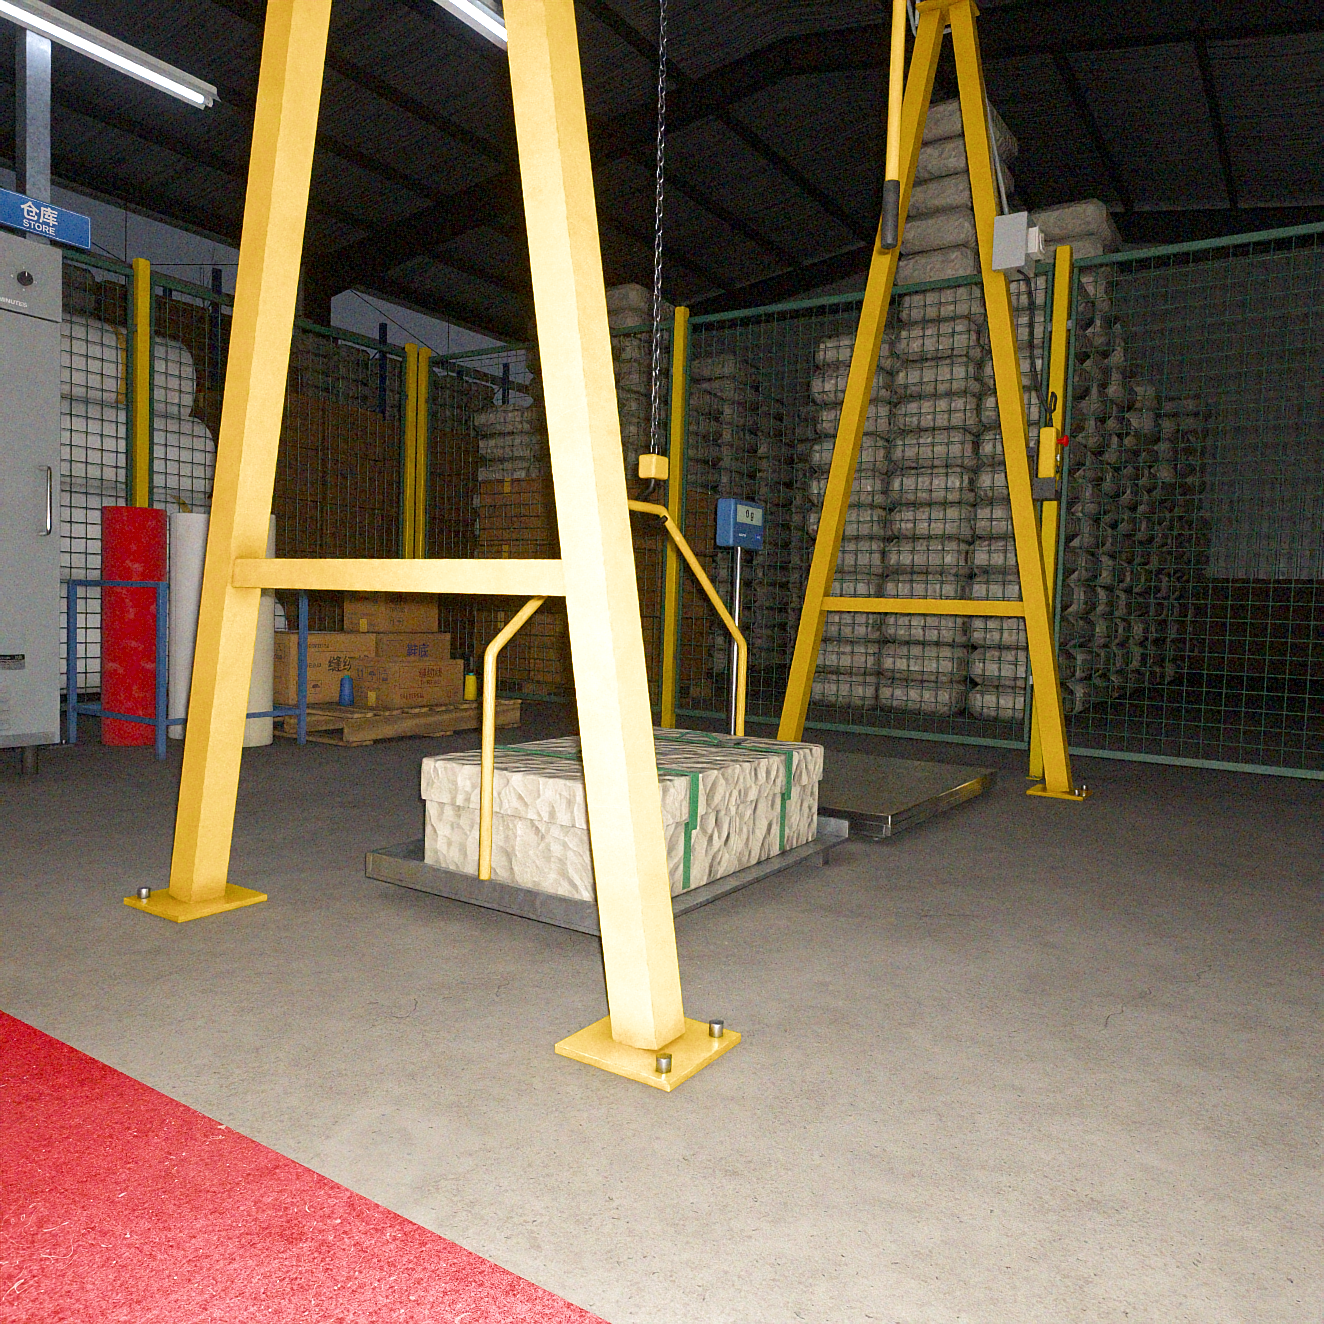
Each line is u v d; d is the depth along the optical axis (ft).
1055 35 29.022
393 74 34.157
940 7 11.709
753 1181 3.424
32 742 10.153
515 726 15.656
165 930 5.756
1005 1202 3.350
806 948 5.816
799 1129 3.778
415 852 6.821
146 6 29.884
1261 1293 2.936
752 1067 4.278
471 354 17.344
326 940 5.679
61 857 7.238
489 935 5.857
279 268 5.682
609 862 4.391
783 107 38.124
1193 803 10.973
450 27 31.528
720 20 32.806
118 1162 3.404
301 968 5.240
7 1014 4.548
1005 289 11.388
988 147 11.496
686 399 15.005
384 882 6.877
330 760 11.914
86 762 11.218
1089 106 35.755
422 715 14.053
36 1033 4.365
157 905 6.082
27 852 7.343
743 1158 3.566
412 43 32.562
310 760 11.866
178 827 6.184
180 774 10.676
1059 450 12.115
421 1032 4.514
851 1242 3.110
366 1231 3.078
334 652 14.372
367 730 13.256
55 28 11.588
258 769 11.139
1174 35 27.290
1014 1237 3.162
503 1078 4.104
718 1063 4.305
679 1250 3.043
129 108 34.658
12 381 9.819
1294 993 5.359
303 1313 2.717
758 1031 4.646
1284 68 31.087
